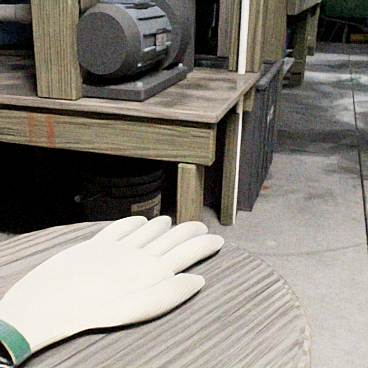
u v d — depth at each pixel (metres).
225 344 0.364
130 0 1.084
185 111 1.005
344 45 6.889
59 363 0.343
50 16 1.021
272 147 2.089
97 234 0.481
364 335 1.107
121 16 1.016
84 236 0.517
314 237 1.540
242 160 1.653
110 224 0.495
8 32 1.855
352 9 6.613
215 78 1.368
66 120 1.099
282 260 1.406
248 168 1.656
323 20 7.489
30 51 1.845
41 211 1.681
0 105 1.135
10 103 1.113
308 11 3.747
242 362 0.347
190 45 1.408
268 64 2.085
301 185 1.946
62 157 1.848
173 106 1.037
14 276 0.444
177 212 1.082
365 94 3.671
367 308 1.201
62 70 1.052
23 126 1.136
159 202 1.423
